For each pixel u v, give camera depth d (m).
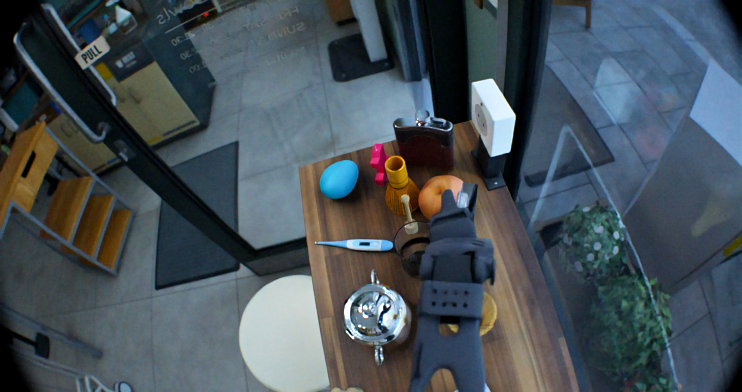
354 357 0.520
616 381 0.808
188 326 1.597
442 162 0.634
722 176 0.695
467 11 0.680
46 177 2.429
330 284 0.587
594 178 1.608
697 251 0.932
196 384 1.433
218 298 1.651
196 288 1.700
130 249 1.917
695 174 0.802
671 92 1.784
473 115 0.565
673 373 1.042
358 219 0.639
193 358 1.505
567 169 1.656
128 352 1.560
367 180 0.676
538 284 0.523
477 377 0.252
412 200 0.638
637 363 0.730
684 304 1.181
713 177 0.733
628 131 1.702
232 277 1.698
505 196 0.609
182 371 1.475
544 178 1.657
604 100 1.839
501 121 0.475
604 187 1.573
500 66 0.648
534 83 0.623
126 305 1.717
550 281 0.986
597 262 0.924
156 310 1.671
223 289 1.672
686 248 0.984
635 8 2.311
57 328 1.711
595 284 1.007
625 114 1.763
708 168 0.739
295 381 0.782
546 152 1.725
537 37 0.535
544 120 1.826
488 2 0.555
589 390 0.838
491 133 0.499
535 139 1.777
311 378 0.781
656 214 1.065
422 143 0.606
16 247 2.297
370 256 0.600
